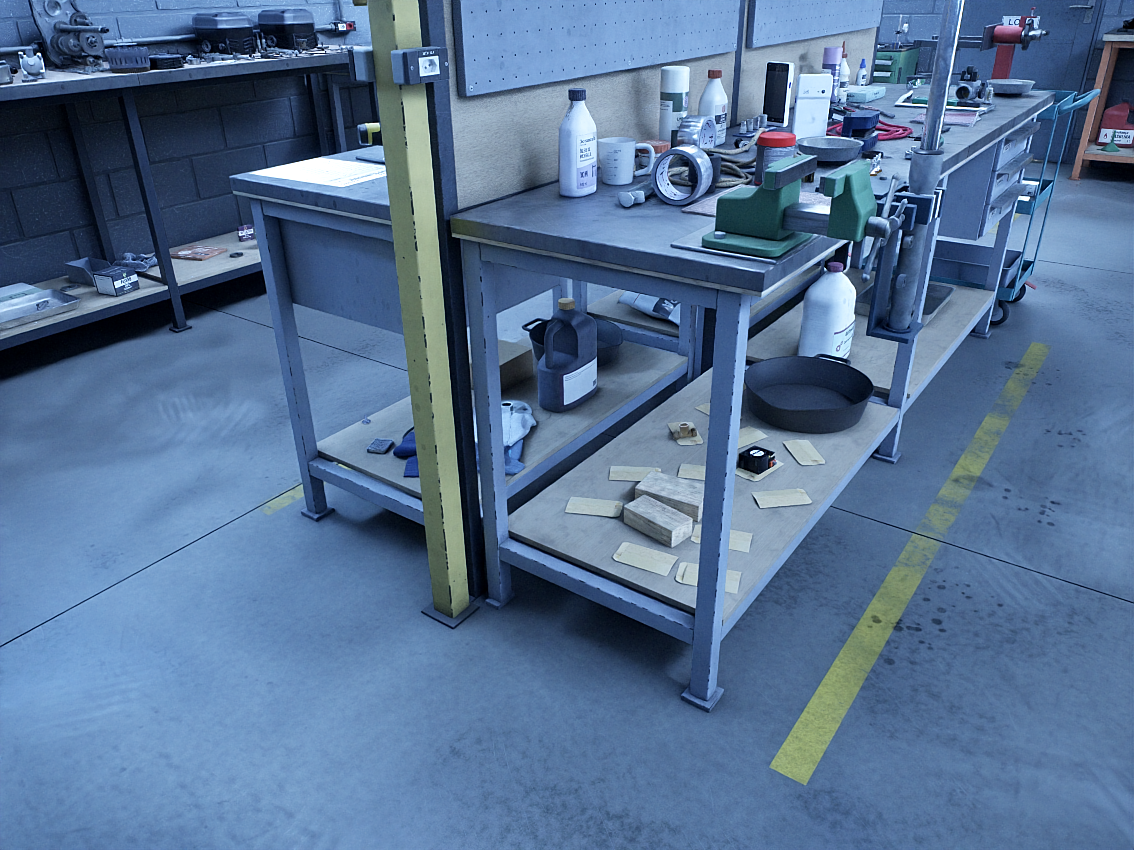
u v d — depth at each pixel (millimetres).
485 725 1664
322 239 1904
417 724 1669
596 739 1628
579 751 1604
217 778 1564
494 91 1572
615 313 3124
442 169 1545
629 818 1475
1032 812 1472
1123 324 3451
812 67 2782
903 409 2470
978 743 1604
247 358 3299
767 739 1621
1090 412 2779
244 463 2582
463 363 1736
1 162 3333
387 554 2162
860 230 1239
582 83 1815
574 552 1838
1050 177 5857
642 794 1518
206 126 3972
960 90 2766
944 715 1666
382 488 2111
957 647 1831
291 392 2145
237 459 2605
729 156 2026
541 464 2214
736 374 1367
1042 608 1937
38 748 1633
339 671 1800
